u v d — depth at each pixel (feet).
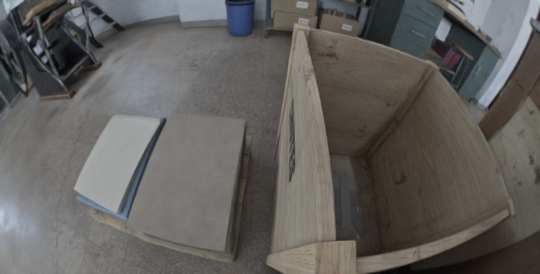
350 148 2.397
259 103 3.434
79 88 3.935
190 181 1.591
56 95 3.515
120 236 1.833
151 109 3.294
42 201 1.774
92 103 3.455
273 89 3.707
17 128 2.841
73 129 2.921
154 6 6.303
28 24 1.615
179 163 1.697
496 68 2.848
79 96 3.676
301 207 0.663
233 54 4.608
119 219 1.494
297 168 0.852
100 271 1.445
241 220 2.158
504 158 0.531
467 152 0.807
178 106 3.347
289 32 5.793
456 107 0.937
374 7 3.875
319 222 0.433
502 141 0.564
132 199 1.481
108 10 5.989
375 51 1.266
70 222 1.744
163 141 1.847
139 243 1.830
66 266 1.277
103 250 1.648
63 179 2.168
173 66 4.271
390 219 1.702
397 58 1.259
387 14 3.722
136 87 3.761
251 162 2.672
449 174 0.980
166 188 1.530
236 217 1.771
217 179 1.619
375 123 1.949
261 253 1.914
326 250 0.368
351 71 1.473
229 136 1.917
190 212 1.417
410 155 1.556
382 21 4.051
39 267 0.989
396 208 1.643
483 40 2.298
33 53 2.147
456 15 2.314
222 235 1.320
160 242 1.544
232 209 1.484
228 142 1.871
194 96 3.527
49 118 3.144
